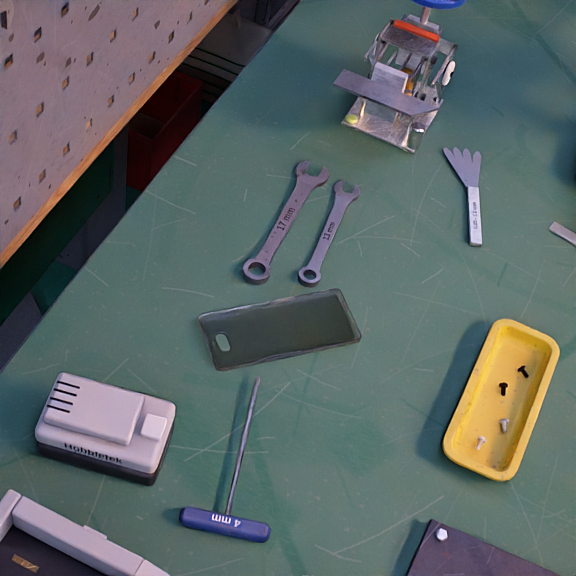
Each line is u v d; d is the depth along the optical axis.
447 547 0.987
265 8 2.508
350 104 1.384
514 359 1.153
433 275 1.216
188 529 0.976
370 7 1.529
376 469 1.045
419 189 1.302
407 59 1.310
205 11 1.109
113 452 0.965
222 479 1.014
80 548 0.895
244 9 2.631
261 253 1.193
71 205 1.548
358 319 1.161
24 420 1.023
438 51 1.352
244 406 1.070
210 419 1.055
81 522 0.964
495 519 1.026
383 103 1.229
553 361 1.136
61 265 2.020
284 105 1.364
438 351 1.148
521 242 1.270
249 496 1.007
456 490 1.042
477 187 1.317
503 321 1.161
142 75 1.024
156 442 0.977
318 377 1.105
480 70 1.472
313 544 0.984
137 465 0.967
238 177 1.271
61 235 1.559
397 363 1.131
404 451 1.062
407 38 1.268
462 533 0.998
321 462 1.041
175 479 1.007
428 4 1.235
